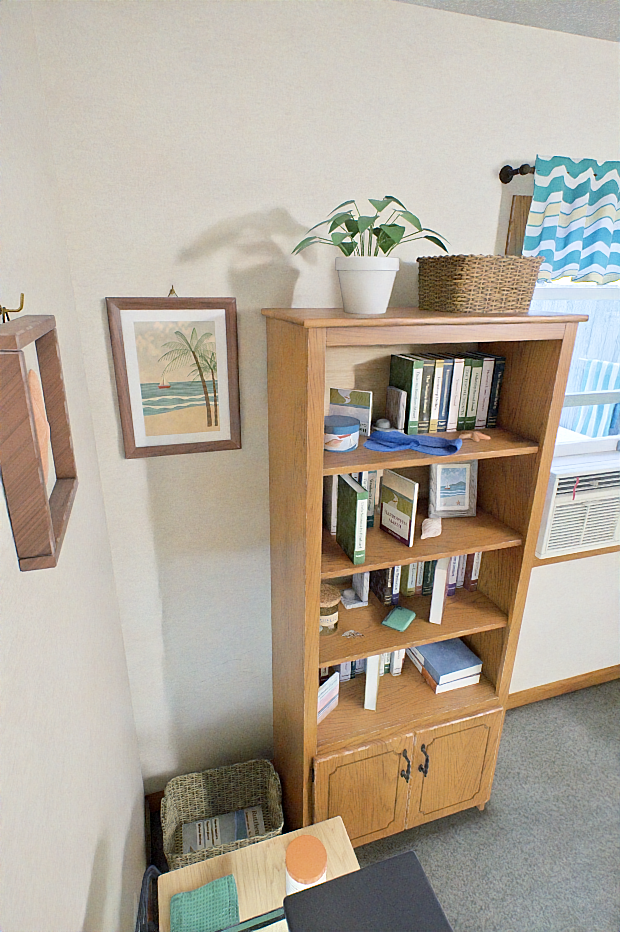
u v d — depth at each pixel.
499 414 1.524
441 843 1.738
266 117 1.221
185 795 1.747
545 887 1.620
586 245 1.548
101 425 1.338
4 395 0.461
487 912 1.554
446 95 1.333
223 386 1.396
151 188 1.196
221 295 1.323
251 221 1.287
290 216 1.312
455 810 1.732
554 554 1.929
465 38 1.302
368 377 1.509
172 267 1.265
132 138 1.152
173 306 1.279
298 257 1.352
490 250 1.519
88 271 1.212
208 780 1.752
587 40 1.401
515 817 1.825
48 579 0.643
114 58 1.096
